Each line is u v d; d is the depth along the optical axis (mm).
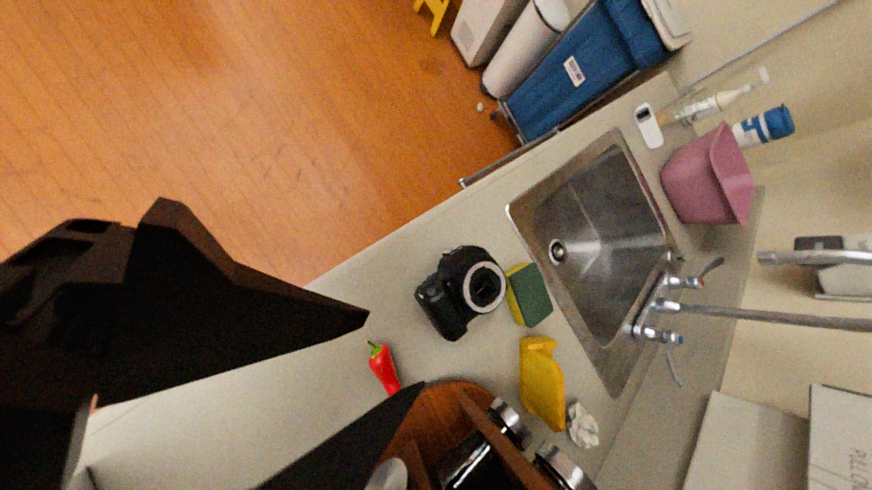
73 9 806
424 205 1292
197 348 61
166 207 54
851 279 361
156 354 56
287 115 1068
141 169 826
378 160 1221
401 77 1360
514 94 1391
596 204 674
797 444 262
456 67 1554
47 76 755
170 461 174
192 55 944
